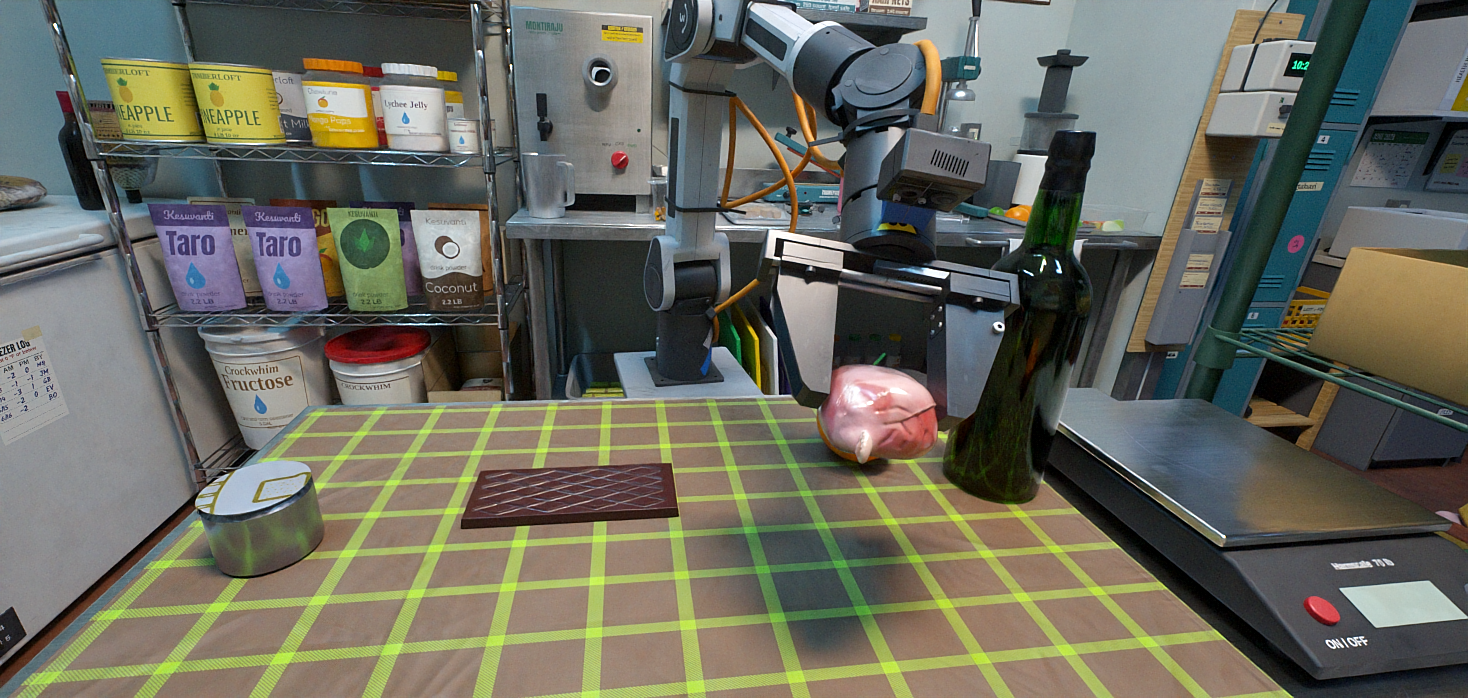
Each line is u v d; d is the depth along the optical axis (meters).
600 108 1.473
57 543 1.310
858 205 0.346
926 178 0.280
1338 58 0.519
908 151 0.278
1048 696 0.318
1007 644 0.350
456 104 1.624
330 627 0.339
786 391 1.815
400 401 1.761
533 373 2.129
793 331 0.312
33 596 1.256
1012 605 0.379
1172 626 0.369
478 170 1.903
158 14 1.637
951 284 0.325
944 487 0.501
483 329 1.989
